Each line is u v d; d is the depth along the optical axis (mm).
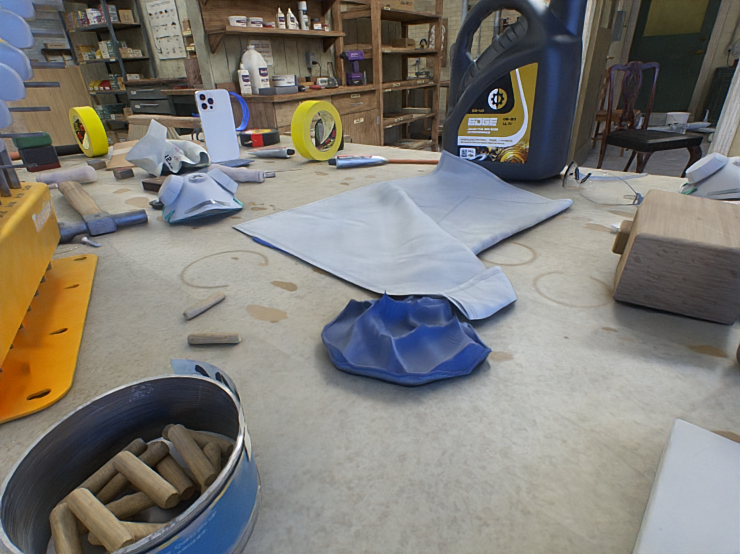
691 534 148
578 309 314
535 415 223
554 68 545
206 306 335
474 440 210
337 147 881
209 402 203
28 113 3003
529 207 523
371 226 485
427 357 253
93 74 6424
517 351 272
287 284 371
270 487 191
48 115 3104
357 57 3135
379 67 3324
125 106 5951
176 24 4900
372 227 482
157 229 522
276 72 3058
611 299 324
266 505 183
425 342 262
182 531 136
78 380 266
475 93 612
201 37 2531
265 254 435
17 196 357
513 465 196
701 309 288
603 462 195
